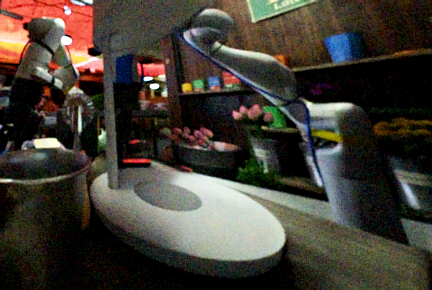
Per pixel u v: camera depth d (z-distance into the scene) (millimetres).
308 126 472
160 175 262
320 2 1129
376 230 380
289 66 1149
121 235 147
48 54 421
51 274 80
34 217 80
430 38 827
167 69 2127
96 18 225
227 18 468
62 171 138
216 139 1585
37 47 408
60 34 448
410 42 867
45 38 418
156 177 254
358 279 119
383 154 743
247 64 480
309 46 1149
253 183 933
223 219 156
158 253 127
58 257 82
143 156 373
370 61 843
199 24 440
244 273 114
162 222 152
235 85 1370
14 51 4796
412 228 443
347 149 416
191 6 257
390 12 919
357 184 404
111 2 196
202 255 117
